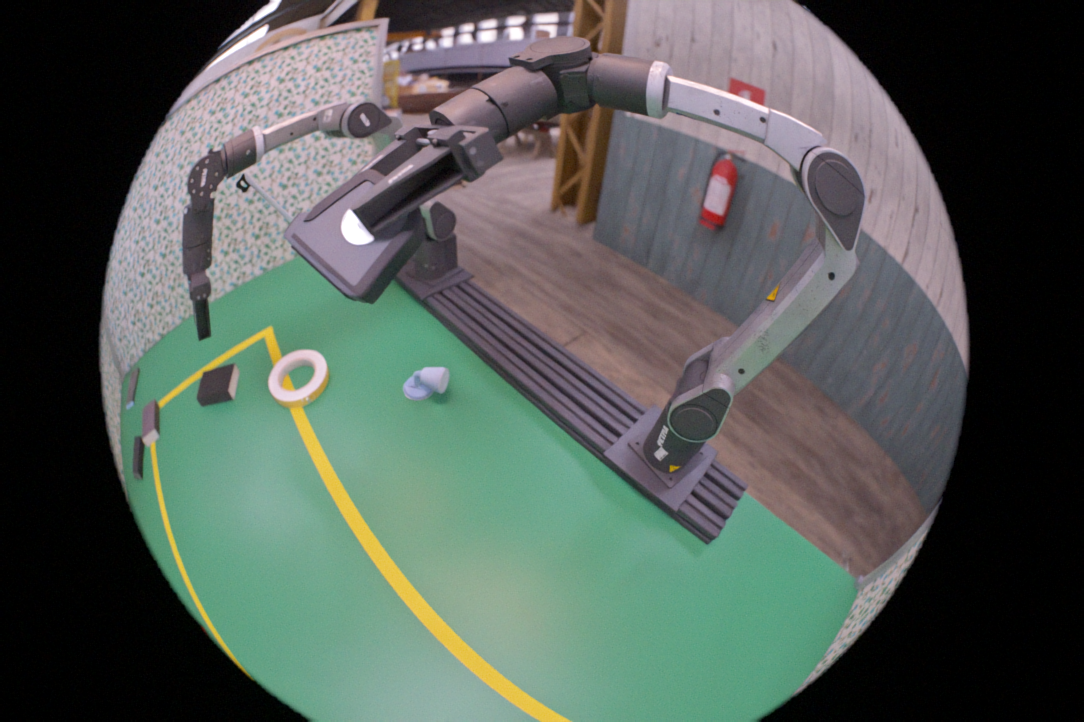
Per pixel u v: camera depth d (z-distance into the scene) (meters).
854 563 0.948
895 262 1.149
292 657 0.212
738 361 0.326
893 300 1.246
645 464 0.471
